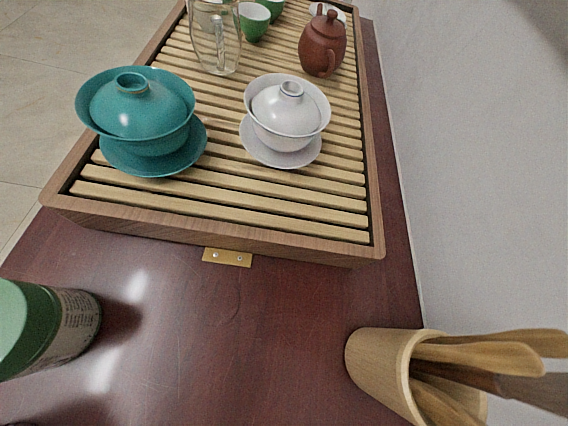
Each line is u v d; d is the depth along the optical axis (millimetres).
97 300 226
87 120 181
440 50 343
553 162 184
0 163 1002
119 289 234
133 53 1476
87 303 205
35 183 993
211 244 254
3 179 975
